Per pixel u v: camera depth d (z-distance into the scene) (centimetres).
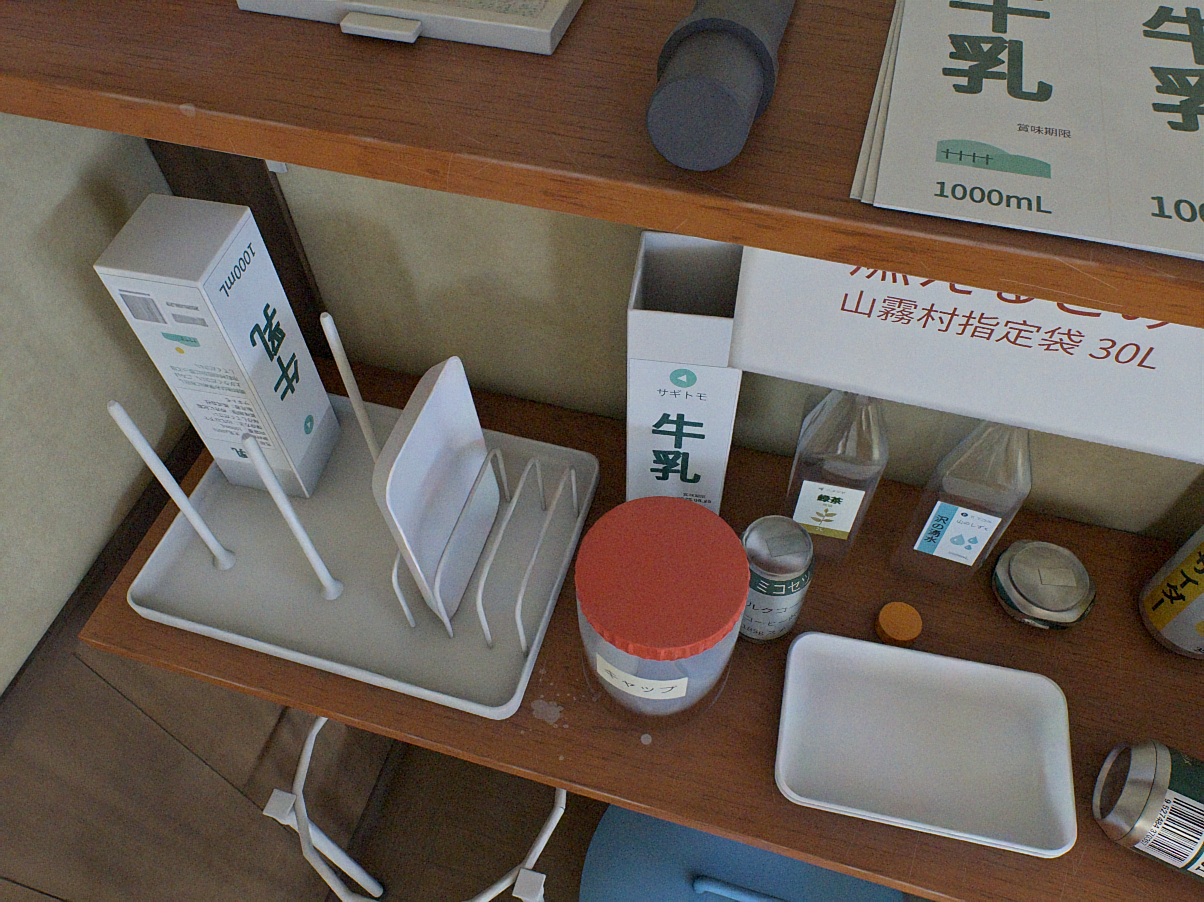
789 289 48.7
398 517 60.9
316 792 128.5
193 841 99.1
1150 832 55.0
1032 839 58.4
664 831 110.2
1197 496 68.0
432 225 68.6
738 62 28.9
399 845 151.7
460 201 65.8
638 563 56.6
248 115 33.8
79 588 73.0
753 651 68.0
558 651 68.2
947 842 59.9
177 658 68.5
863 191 30.2
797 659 65.4
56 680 73.2
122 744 83.3
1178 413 48.0
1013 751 62.2
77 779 78.3
